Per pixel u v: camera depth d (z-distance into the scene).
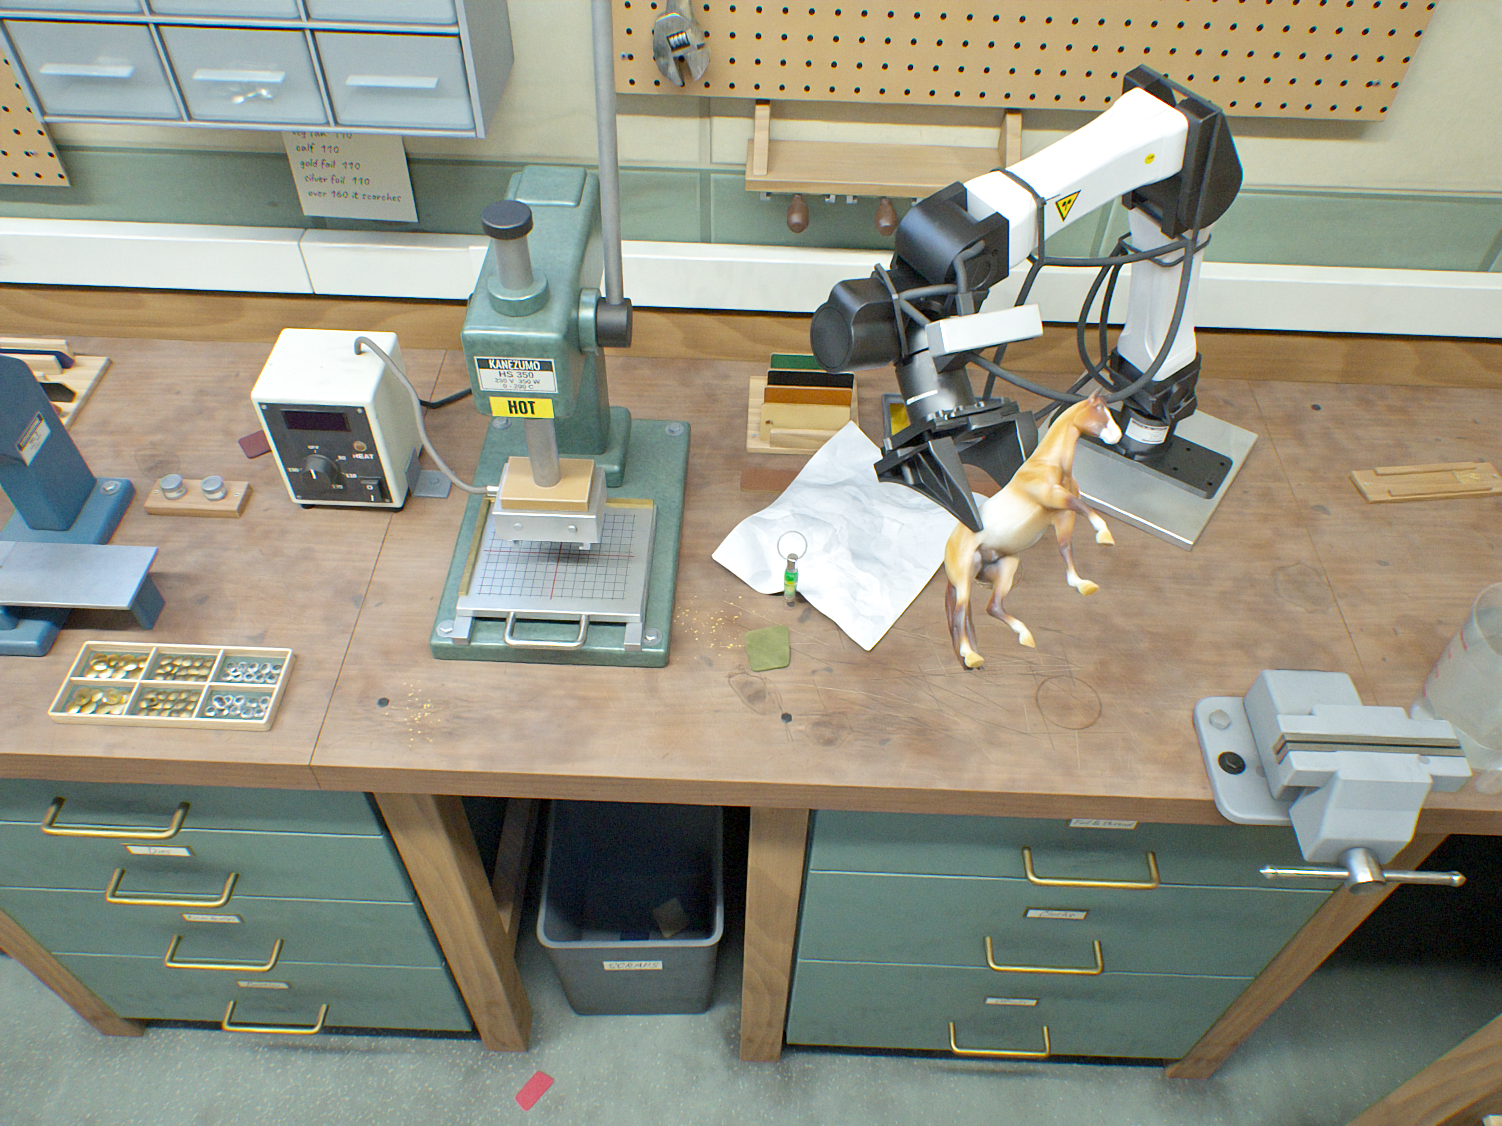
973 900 1.271
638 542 1.146
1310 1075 1.718
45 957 1.490
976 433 0.933
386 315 1.387
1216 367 1.407
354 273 1.328
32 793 1.154
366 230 1.325
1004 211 0.887
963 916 1.302
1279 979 1.421
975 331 0.859
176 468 1.275
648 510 1.176
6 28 1.004
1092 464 1.292
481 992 1.536
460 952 1.436
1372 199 1.258
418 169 1.265
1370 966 1.832
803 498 1.239
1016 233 0.895
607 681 1.096
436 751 1.040
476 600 1.092
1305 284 1.300
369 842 1.211
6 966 1.783
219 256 1.317
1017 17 1.098
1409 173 1.232
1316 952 1.358
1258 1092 1.700
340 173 1.267
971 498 0.893
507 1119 1.652
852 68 1.140
